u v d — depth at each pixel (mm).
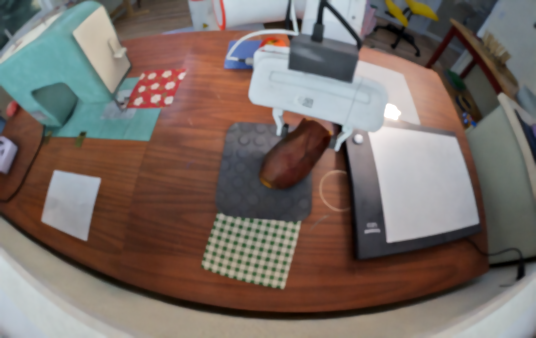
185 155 353
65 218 284
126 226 295
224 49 478
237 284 274
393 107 427
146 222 301
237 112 394
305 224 315
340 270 286
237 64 453
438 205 313
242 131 372
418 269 283
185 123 380
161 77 432
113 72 272
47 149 343
